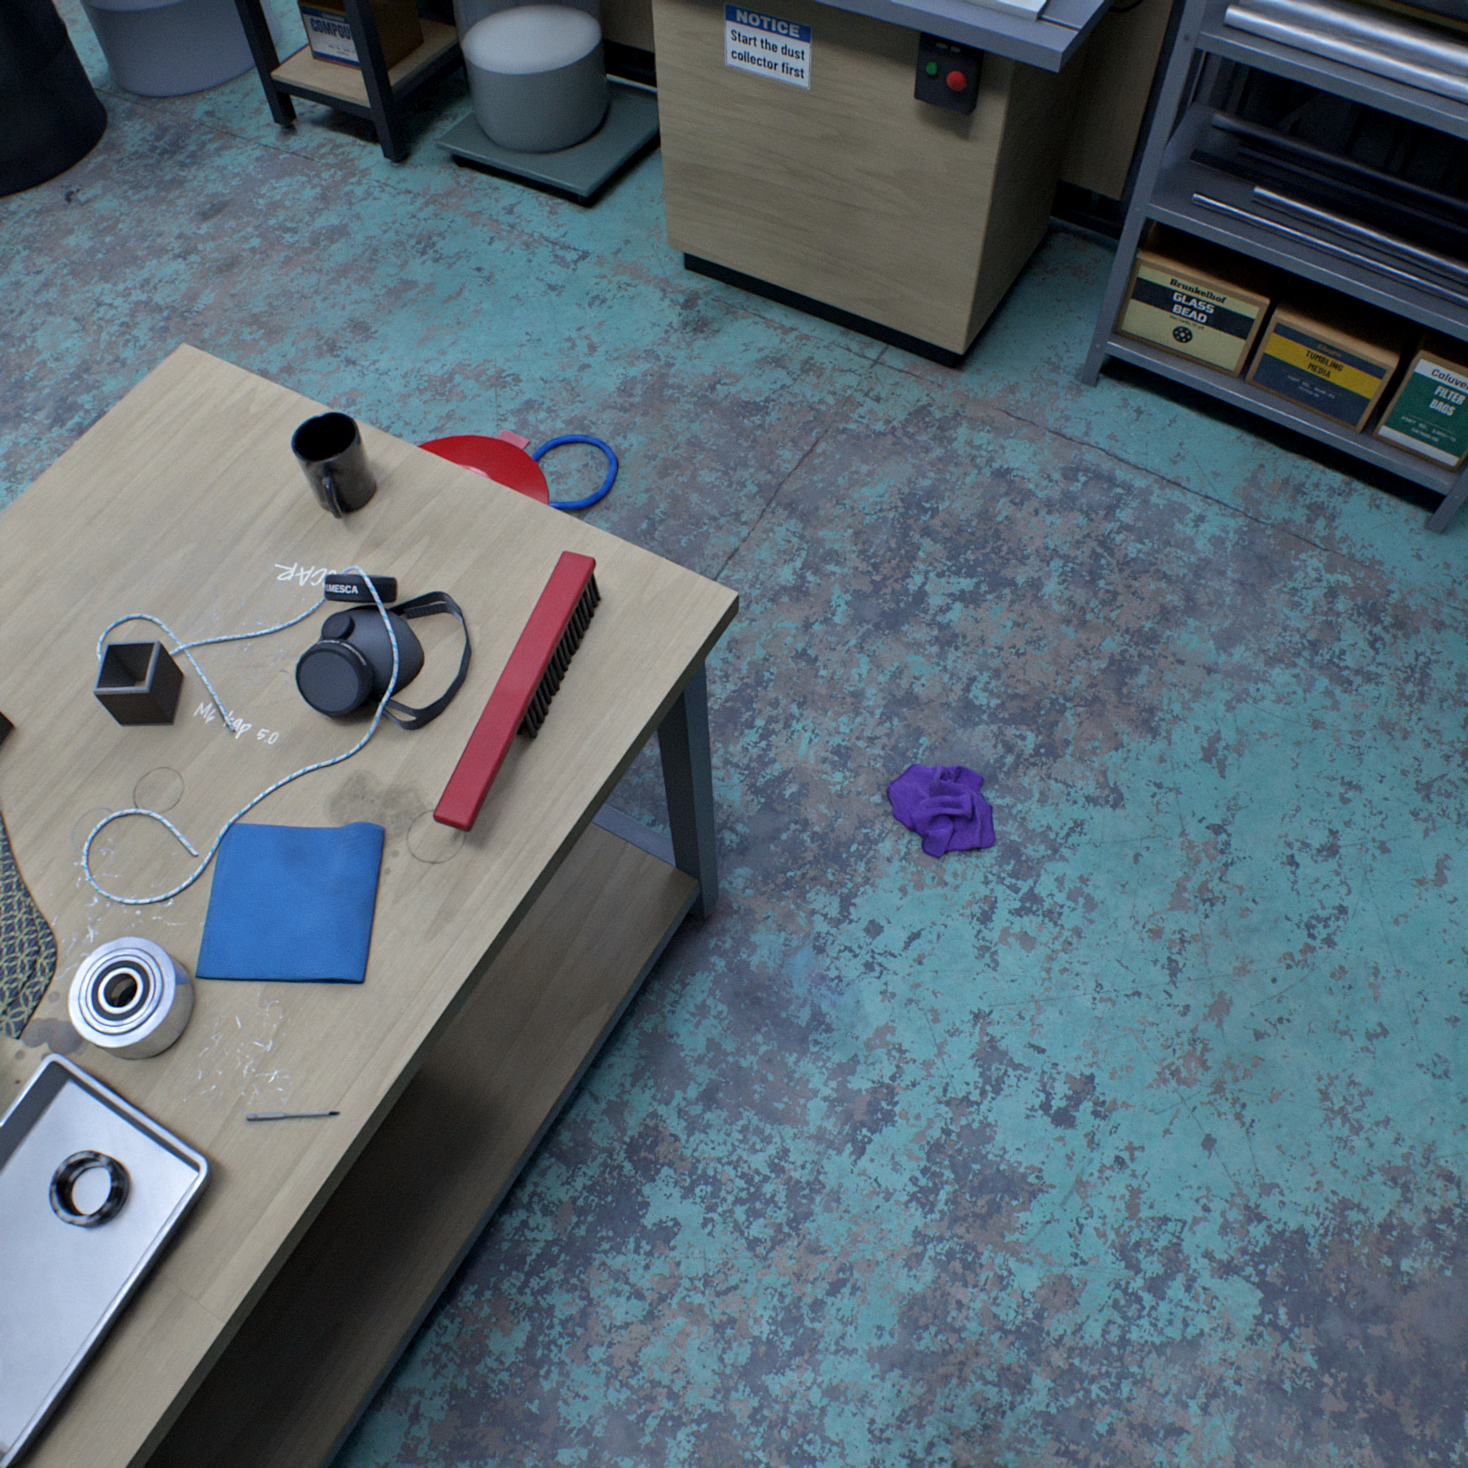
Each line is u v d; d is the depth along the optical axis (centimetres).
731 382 278.6
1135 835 218.6
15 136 315.5
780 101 241.1
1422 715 230.8
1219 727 230.0
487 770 116.9
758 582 248.7
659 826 220.8
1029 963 206.4
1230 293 243.5
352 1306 160.2
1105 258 302.1
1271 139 242.7
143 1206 101.6
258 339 290.1
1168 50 256.7
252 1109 106.8
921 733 230.2
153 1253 96.4
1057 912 211.2
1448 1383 168.7
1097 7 204.0
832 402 274.9
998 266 264.5
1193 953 206.6
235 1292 98.3
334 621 126.6
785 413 273.2
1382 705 232.2
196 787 124.2
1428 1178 184.9
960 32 202.5
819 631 242.4
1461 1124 189.3
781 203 263.1
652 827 220.7
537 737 126.9
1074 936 208.8
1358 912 209.7
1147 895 212.5
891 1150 190.5
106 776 124.9
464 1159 171.2
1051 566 250.3
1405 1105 191.3
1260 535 254.5
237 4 303.4
